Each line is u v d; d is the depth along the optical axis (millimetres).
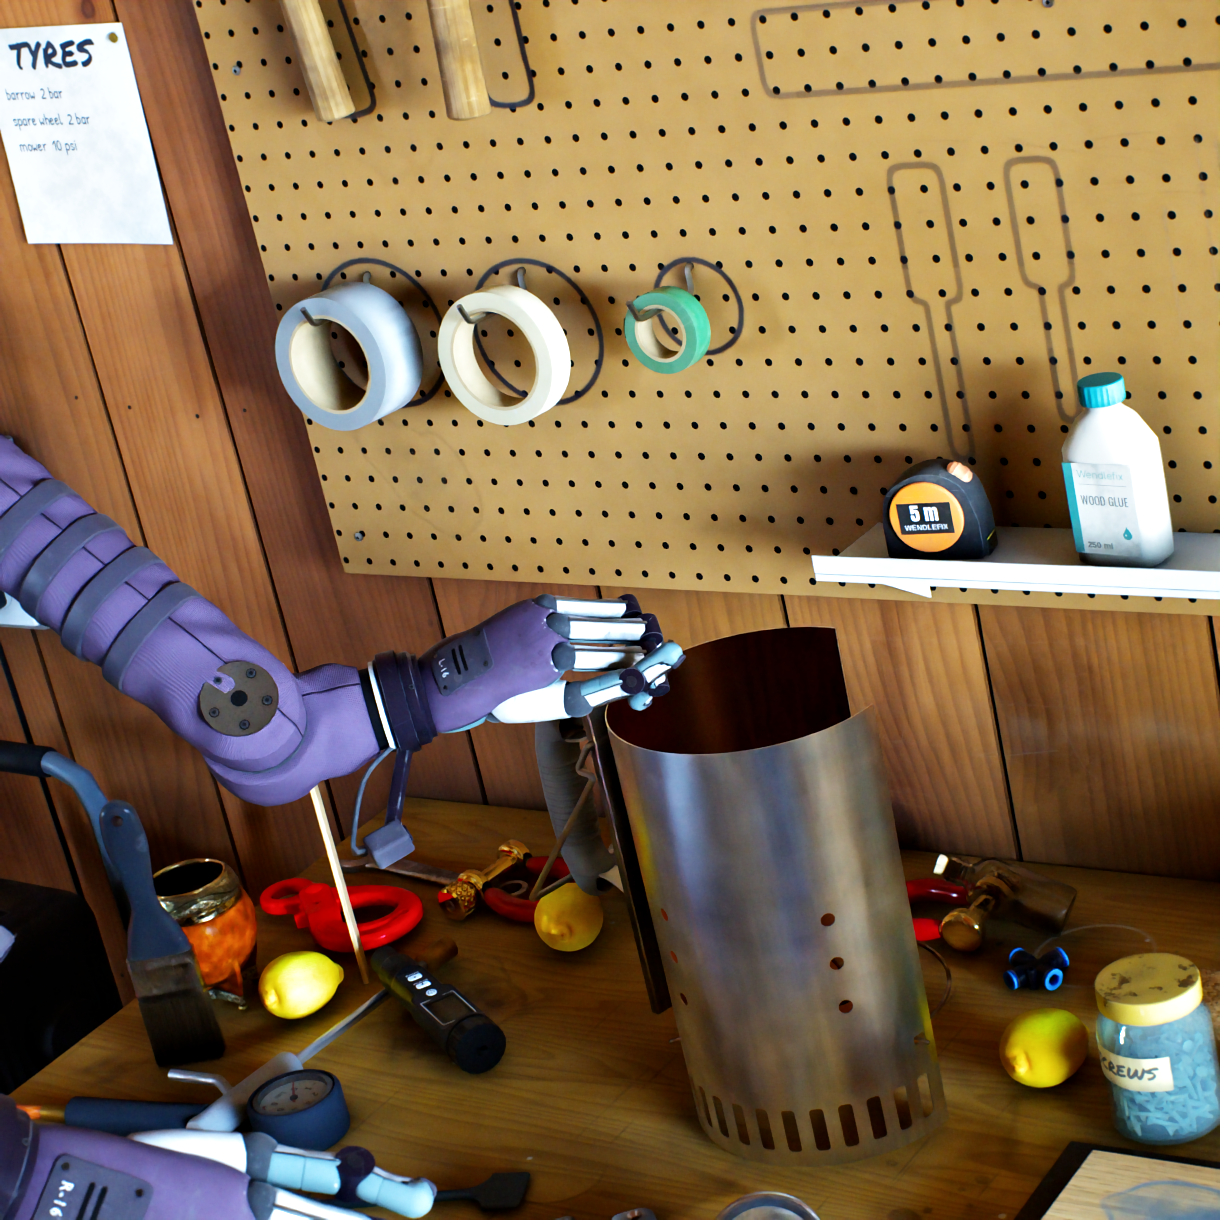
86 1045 2243
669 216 2101
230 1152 1155
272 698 1689
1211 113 1835
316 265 2313
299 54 2183
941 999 2041
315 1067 2136
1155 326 1922
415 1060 2115
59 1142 1134
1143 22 1834
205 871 2254
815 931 1808
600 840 2067
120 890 2634
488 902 2295
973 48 1908
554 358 2148
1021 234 1948
